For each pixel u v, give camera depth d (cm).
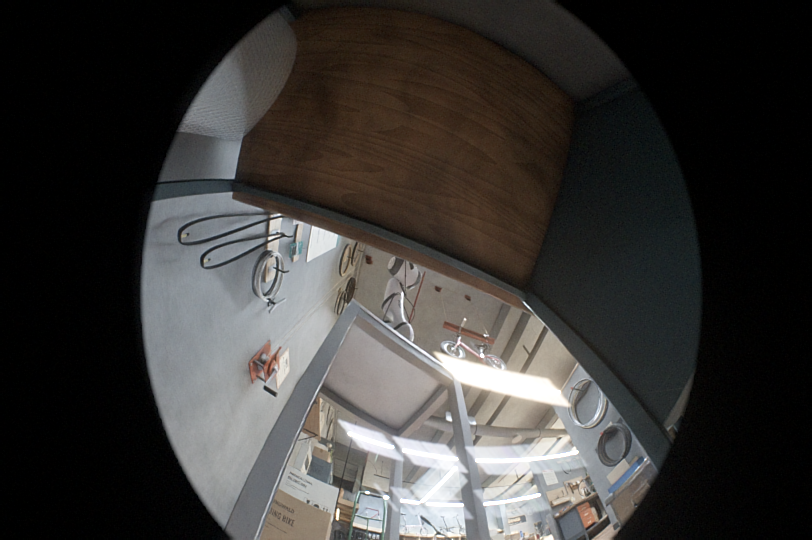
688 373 8.1
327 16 28.4
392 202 52.1
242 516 8.8
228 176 45.5
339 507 432.8
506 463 610.5
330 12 27.8
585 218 37.2
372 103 42.5
